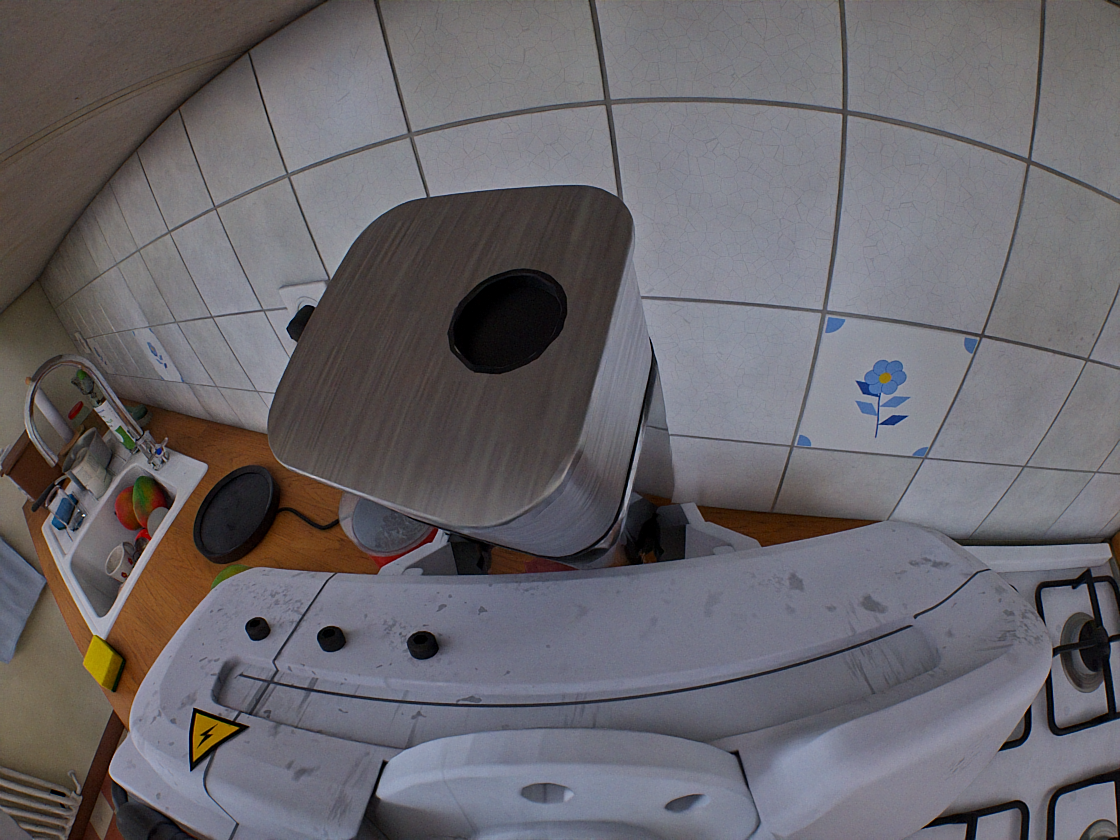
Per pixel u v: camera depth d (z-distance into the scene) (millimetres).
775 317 319
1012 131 147
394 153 304
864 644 66
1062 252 175
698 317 341
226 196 367
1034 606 320
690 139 247
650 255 316
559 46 222
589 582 98
